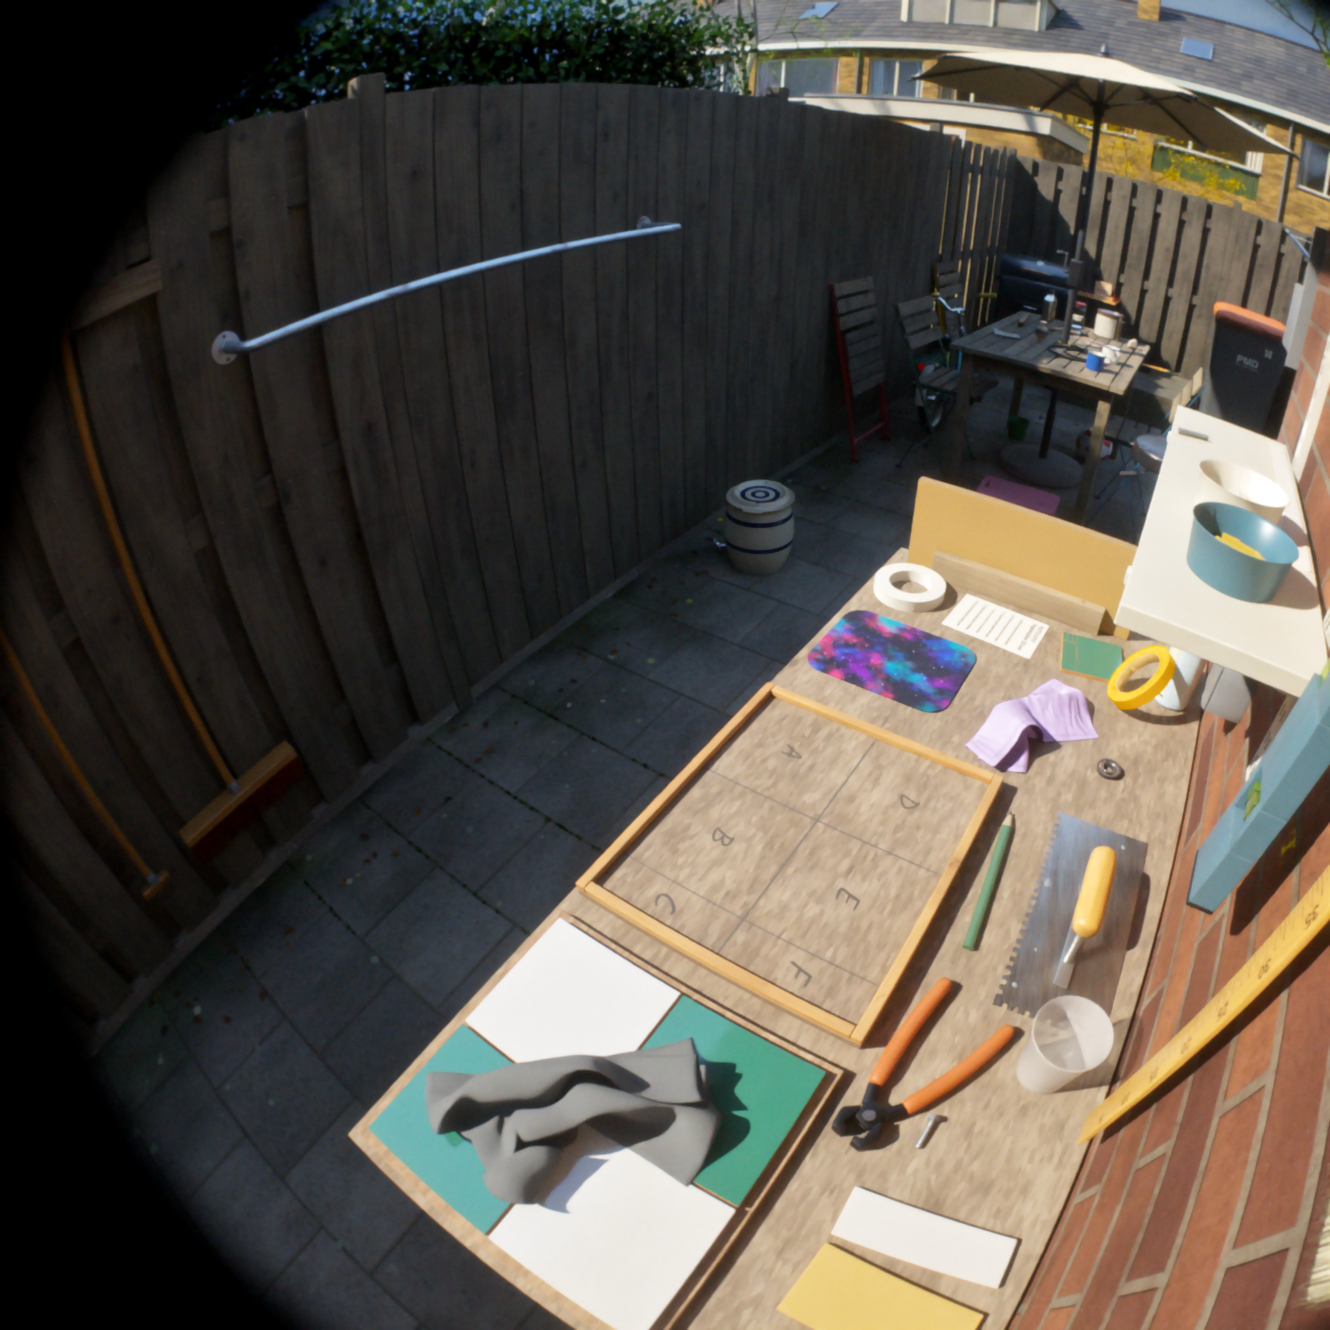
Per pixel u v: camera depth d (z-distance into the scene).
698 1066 0.567
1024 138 5.676
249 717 1.435
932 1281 0.457
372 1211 1.004
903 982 0.691
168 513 1.074
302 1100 1.151
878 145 3.014
